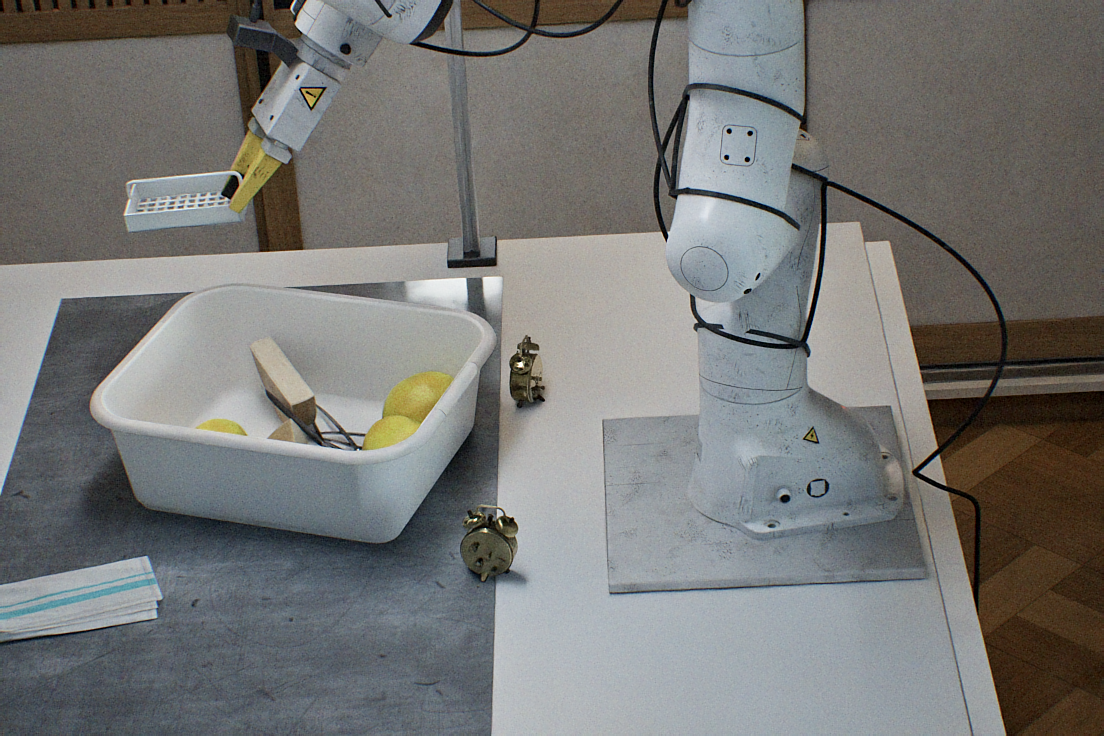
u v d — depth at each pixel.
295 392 2.991
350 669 2.668
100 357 3.221
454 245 3.397
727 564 2.770
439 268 3.373
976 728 2.550
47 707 2.643
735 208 2.611
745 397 2.764
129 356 2.959
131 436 2.862
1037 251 4.393
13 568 2.851
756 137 2.609
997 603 4.080
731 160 2.615
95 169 4.295
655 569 2.769
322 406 3.091
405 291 3.320
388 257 3.405
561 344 3.196
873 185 4.329
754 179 2.616
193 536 2.884
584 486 2.932
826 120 4.270
